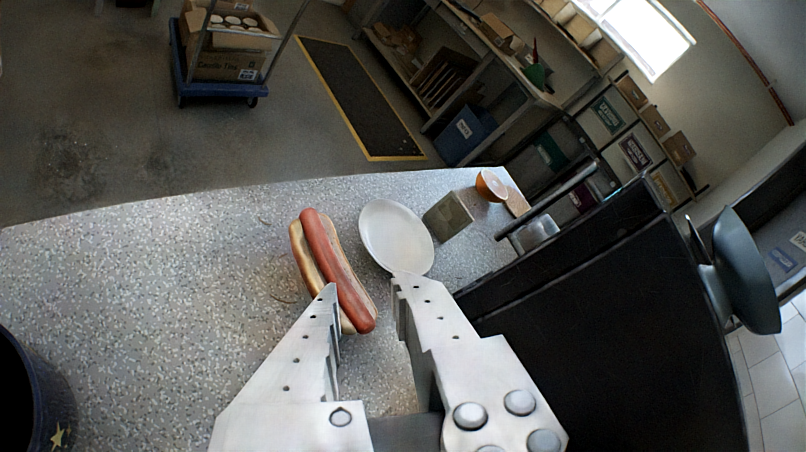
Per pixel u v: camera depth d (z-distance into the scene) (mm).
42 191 788
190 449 176
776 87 1037
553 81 2376
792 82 808
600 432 241
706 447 163
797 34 520
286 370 75
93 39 1190
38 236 169
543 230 301
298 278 310
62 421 102
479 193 604
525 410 51
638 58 4005
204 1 1252
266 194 338
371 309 302
